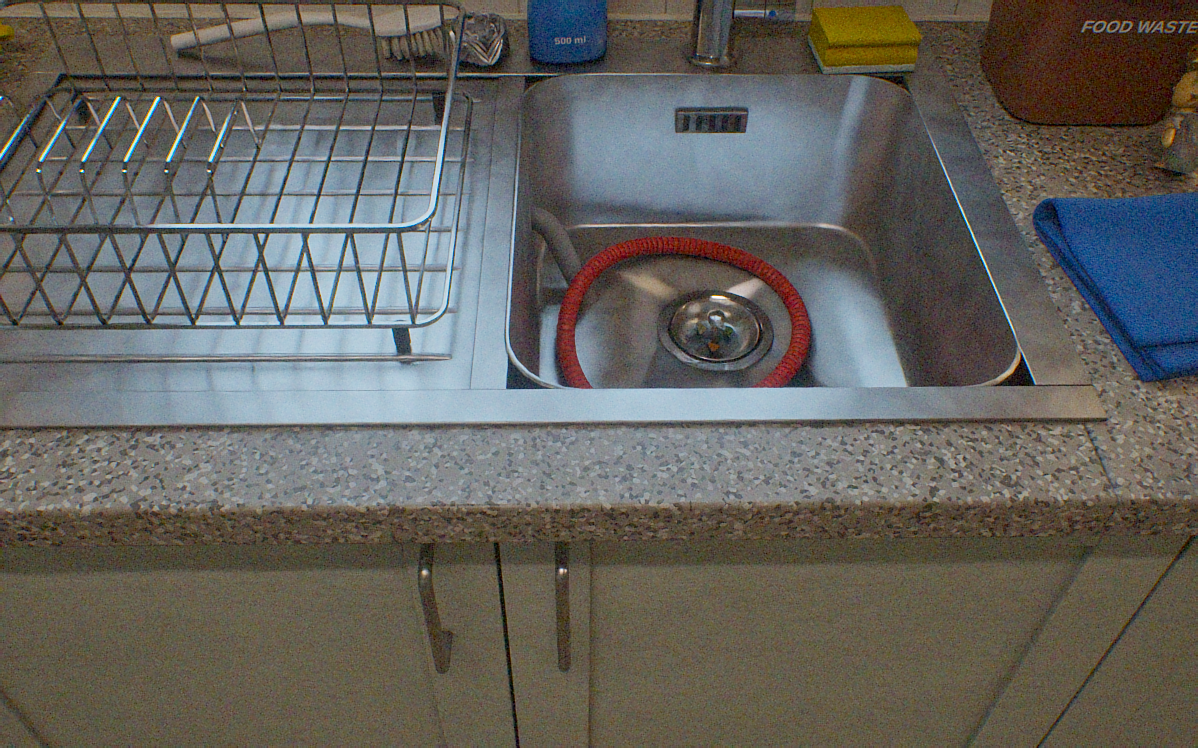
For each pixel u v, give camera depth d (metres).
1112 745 0.994
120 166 0.855
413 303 0.745
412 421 0.659
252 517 0.618
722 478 0.637
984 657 0.862
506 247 0.786
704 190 1.051
